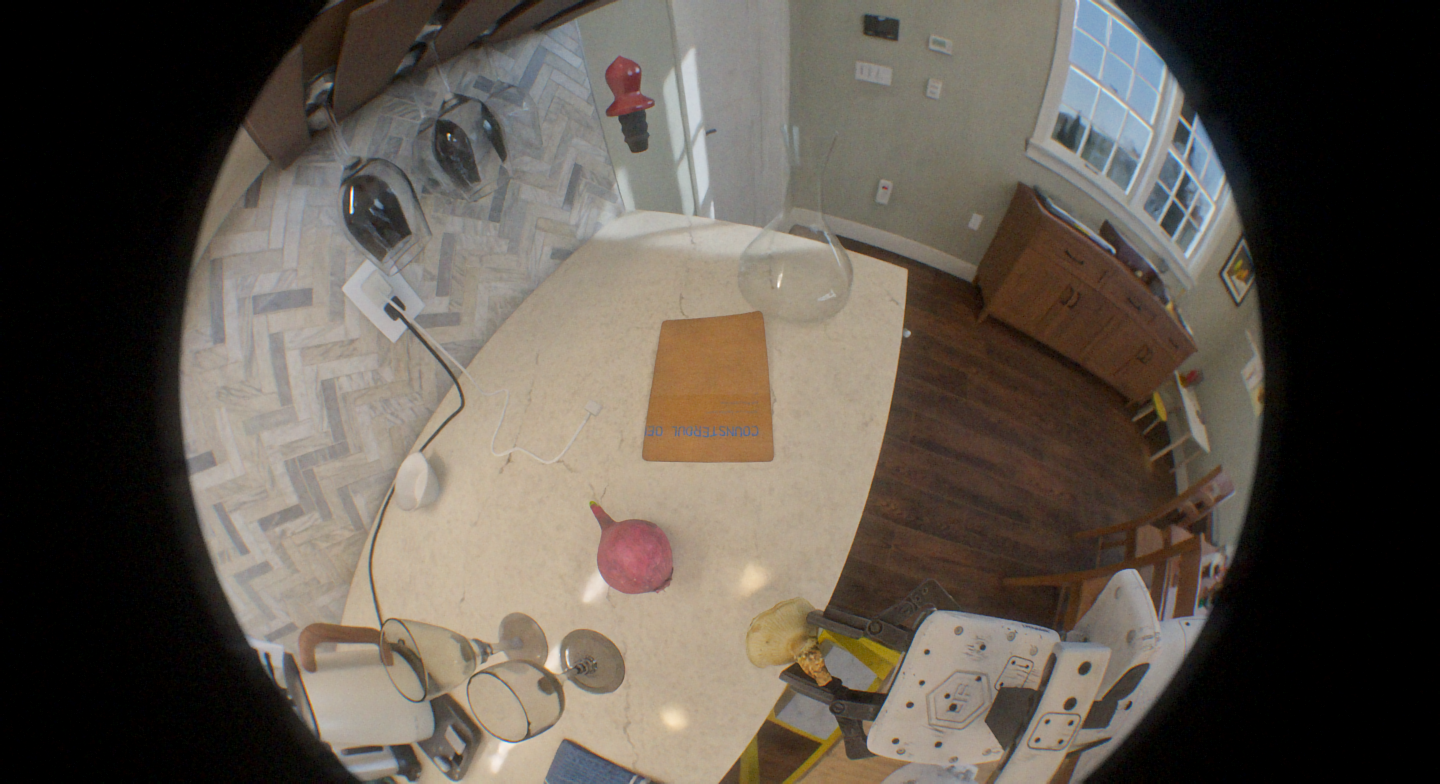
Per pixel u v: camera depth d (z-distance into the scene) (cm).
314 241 12.8
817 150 163.4
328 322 18.3
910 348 148.4
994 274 136.8
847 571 96.6
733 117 107.3
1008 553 85.7
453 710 13.1
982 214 136.5
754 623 17.1
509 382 41.2
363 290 21.0
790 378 38.0
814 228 213.2
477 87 23.4
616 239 59.4
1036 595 70.2
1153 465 72.4
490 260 41.5
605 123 49.4
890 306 43.7
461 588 24.6
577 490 32.0
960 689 7.7
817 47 105.7
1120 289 71.1
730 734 16.8
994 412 122.9
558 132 41.0
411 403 34.5
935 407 128.8
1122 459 87.0
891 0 62.8
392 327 28.3
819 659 13.5
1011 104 74.3
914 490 109.8
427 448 35.6
